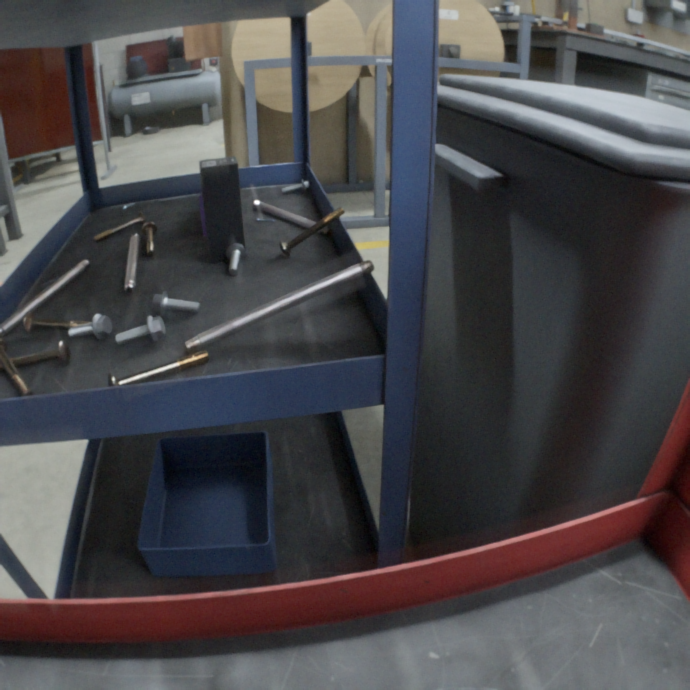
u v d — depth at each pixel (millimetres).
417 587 255
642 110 323
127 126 4943
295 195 925
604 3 2311
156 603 220
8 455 981
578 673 219
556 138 263
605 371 301
